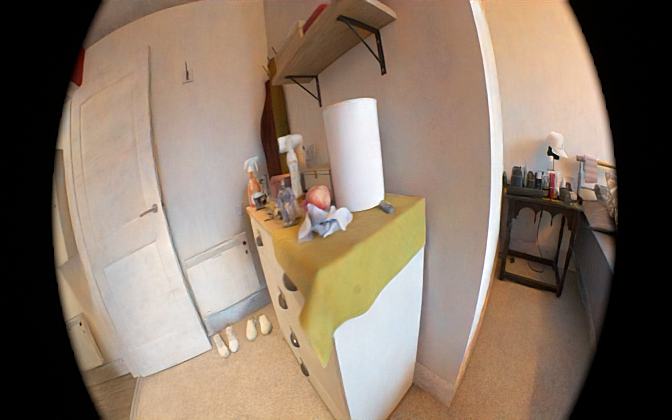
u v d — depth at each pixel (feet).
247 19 4.082
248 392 2.914
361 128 1.725
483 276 1.642
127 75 1.924
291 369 3.422
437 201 1.849
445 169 1.687
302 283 1.305
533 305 2.545
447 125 1.549
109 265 2.055
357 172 1.817
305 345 2.232
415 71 1.657
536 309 2.409
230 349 3.806
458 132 1.472
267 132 4.665
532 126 3.069
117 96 1.840
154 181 2.813
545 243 3.206
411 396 2.450
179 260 3.774
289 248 1.493
